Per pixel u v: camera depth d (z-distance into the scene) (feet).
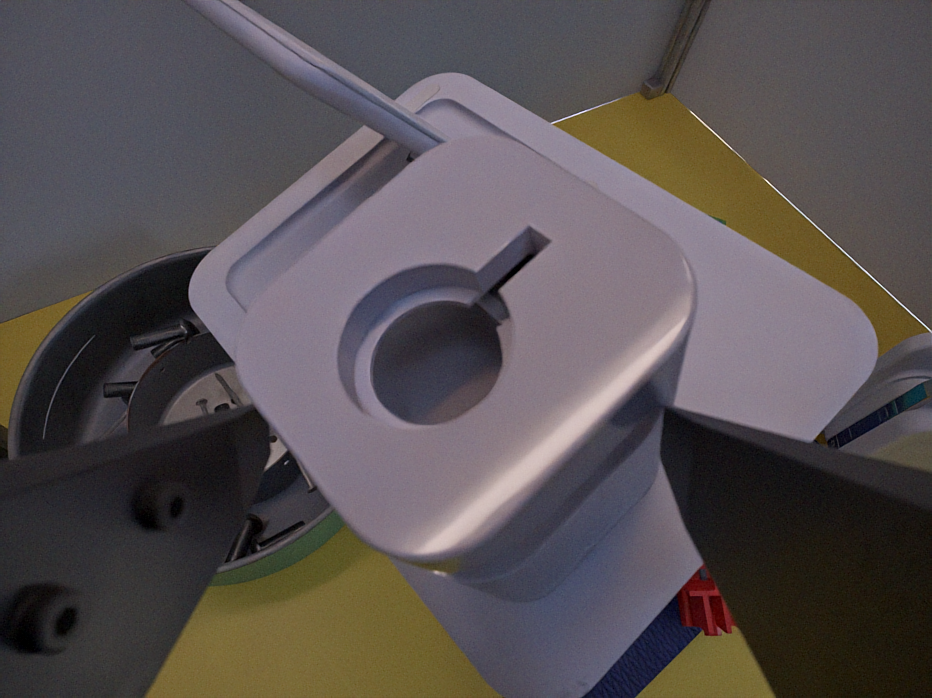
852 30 1.871
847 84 1.951
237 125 1.632
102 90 1.372
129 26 1.299
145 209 1.682
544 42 2.021
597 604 0.518
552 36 2.019
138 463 0.236
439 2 1.675
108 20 1.268
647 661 1.435
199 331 1.718
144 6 1.284
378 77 1.762
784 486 0.239
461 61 1.888
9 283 1.631
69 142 1.423
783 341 0.585
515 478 0.270
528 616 0.526
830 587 0.216
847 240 2.175
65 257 1.663
